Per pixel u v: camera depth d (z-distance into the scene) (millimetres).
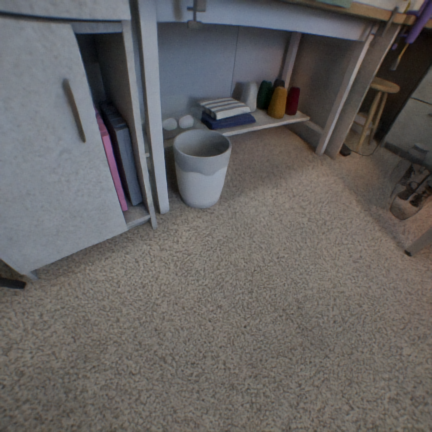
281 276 765
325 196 1079
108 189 592
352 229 943
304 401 509
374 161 1407
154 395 495
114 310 632
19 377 480
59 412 447
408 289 755
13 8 279
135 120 524
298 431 467
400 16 747
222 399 506
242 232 879
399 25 798
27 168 421
